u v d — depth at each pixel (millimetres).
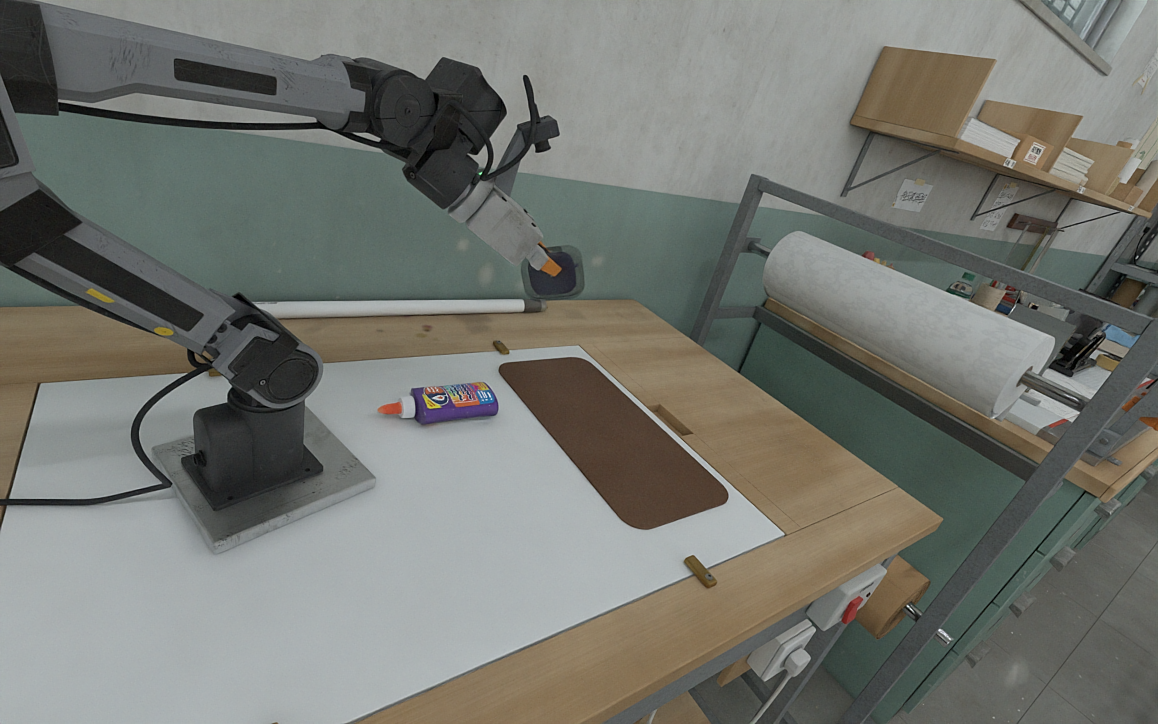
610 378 920
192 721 358
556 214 1078
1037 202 2359
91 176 683
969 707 1544
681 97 1100
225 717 365
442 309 961
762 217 1420
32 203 308
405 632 446
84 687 360
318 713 380
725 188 1296
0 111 277
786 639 843
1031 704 1606
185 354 696
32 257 325
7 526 443
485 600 490
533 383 837
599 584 537
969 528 1230
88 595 412
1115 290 3741
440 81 510
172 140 708
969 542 1232
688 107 1121
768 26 1127
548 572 534
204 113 713
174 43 332
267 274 850
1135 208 2231
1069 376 1562
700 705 1162
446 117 482
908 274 2038
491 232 551
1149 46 2173
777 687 985
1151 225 3582
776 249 1204
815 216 1543
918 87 1282
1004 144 1420
